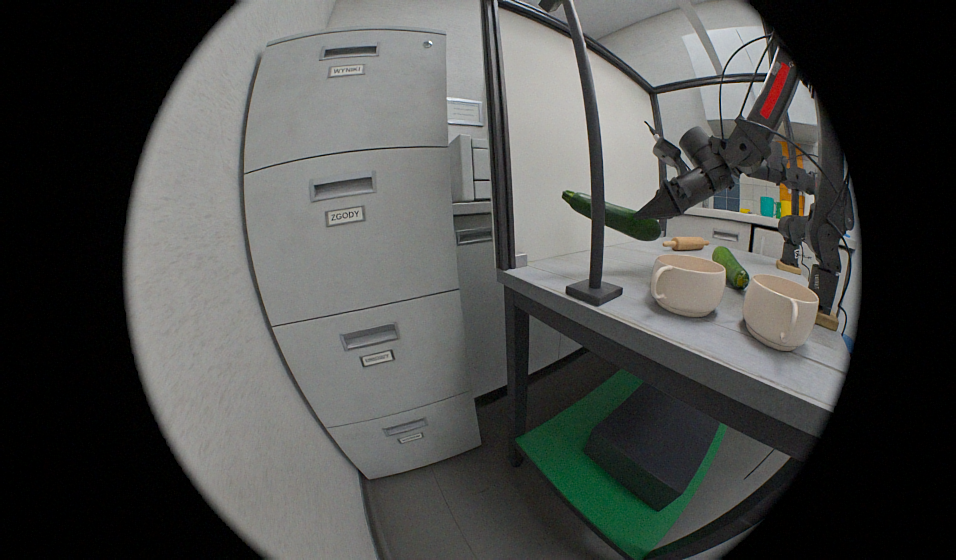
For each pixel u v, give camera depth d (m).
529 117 0.423
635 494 0.299
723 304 0.206
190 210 0.120
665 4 0.545
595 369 1.120
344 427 0.452
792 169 0.188
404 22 0.703
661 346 0.174
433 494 0.512
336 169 0.357
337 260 0.396
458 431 0.645
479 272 0.776
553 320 0.339
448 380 0.583
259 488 0.100
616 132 0.571
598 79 0.498
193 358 0.100
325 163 0.342
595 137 0.233
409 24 0.720
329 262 0.388
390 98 0.368
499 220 0.414
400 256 0.460
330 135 0.331
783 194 0.526
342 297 0.414
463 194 0.713
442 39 0.370
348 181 0.387
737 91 0.459
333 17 0.500
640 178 0.676
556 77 0.431
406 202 0.443
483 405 0.955
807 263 0.289
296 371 0.375
